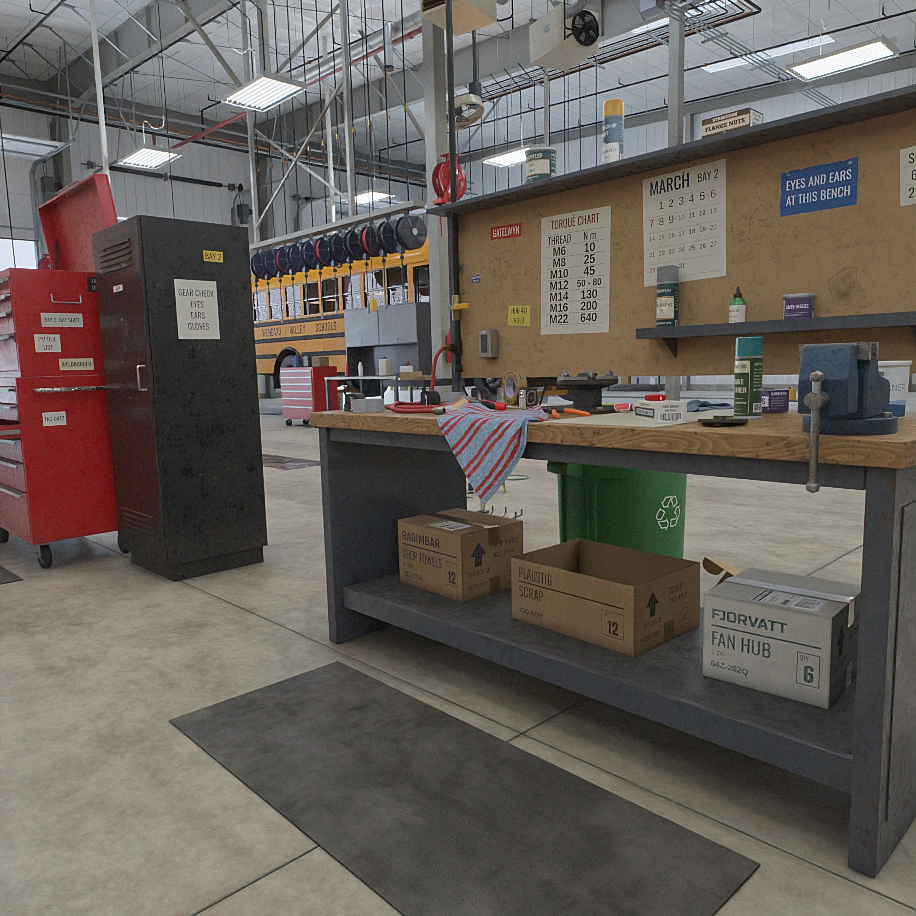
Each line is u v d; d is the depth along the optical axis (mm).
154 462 3516
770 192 2100
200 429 3634
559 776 1820
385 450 2827
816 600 1767
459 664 2530
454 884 1452
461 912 1378
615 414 2097
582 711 2166
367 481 2778
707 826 1618
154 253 3415
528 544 4171
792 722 1631
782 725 1619
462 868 1498
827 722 1626
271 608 3181
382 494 2833
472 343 3016
